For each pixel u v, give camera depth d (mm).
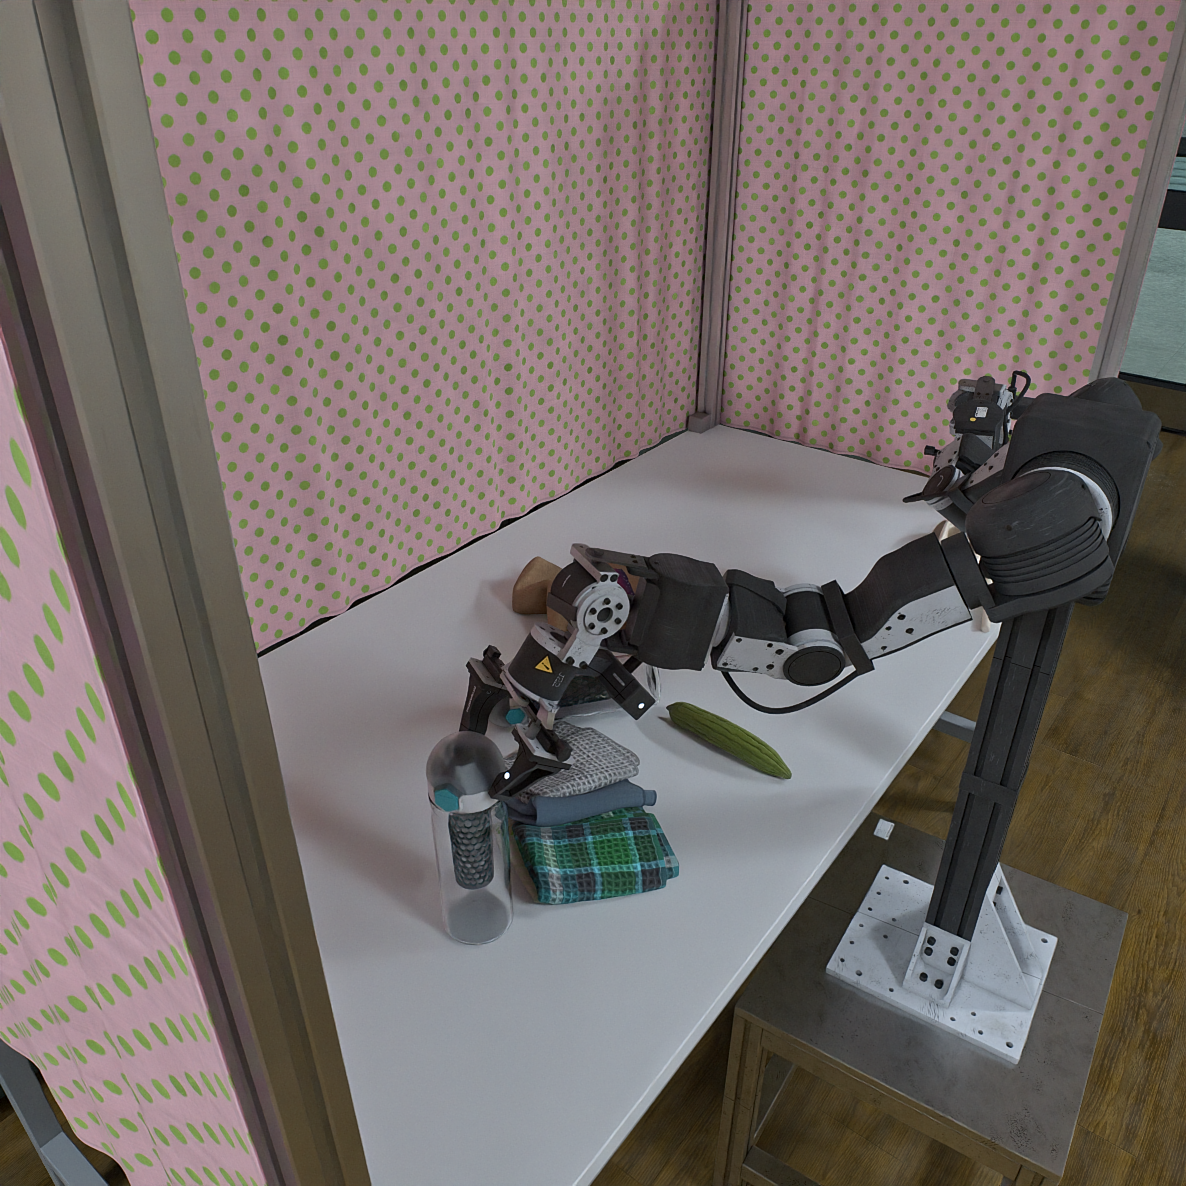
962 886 1198
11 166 238
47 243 249
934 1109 1117
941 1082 1146
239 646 340
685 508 1877
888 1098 1154
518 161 1560
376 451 1509
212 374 1244
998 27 1614
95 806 383
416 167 1394
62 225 250
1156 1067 1663
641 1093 845
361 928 1002
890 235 1872
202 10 1085
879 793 1205
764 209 2006
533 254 1653
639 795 1127
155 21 1048
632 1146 1552
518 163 1562
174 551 318
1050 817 2205
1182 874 2051
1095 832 2162
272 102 1193
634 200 1824
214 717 352
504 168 1530
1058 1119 1103
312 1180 477
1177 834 2154
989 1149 1095
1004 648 1035
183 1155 551
